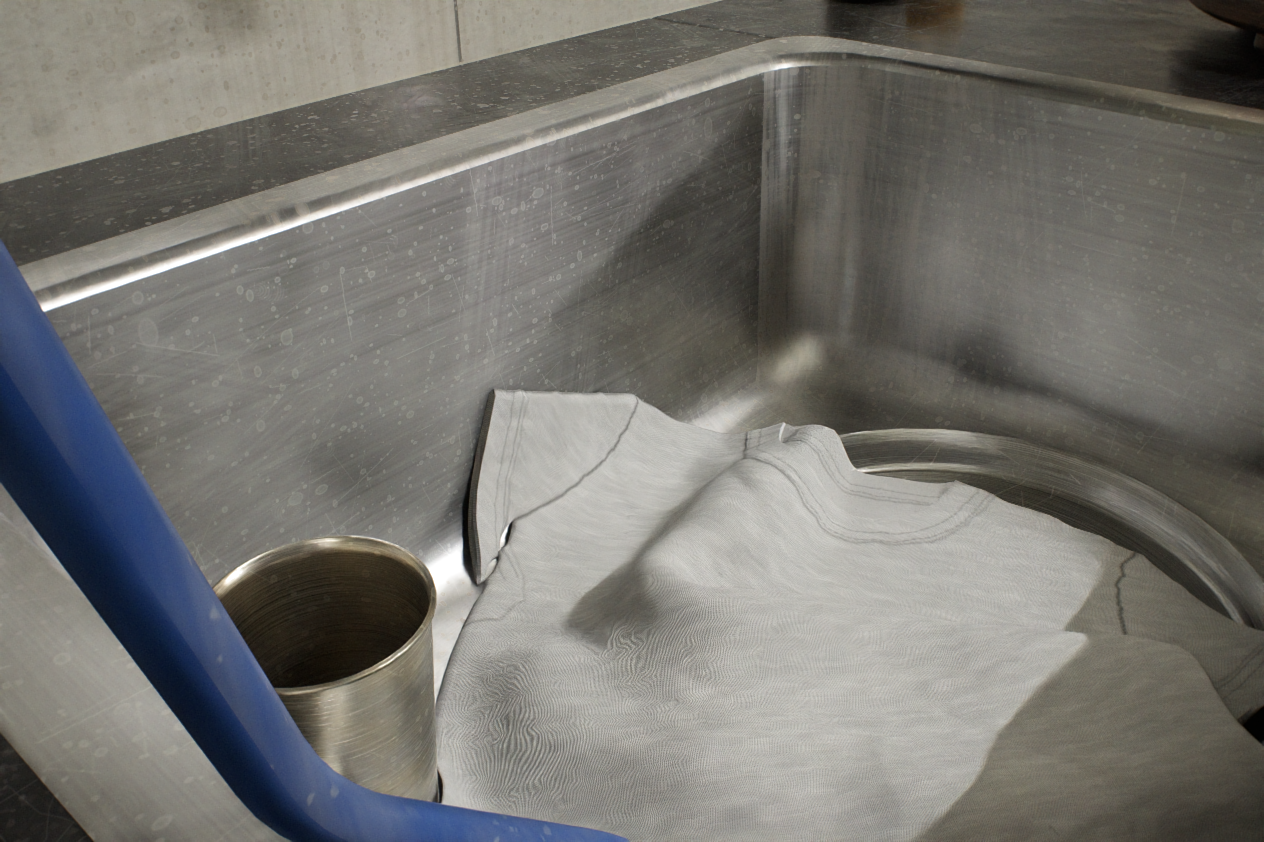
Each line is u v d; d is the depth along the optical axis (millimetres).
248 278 397
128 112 474
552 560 521
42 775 181
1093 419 583
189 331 386
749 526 503
